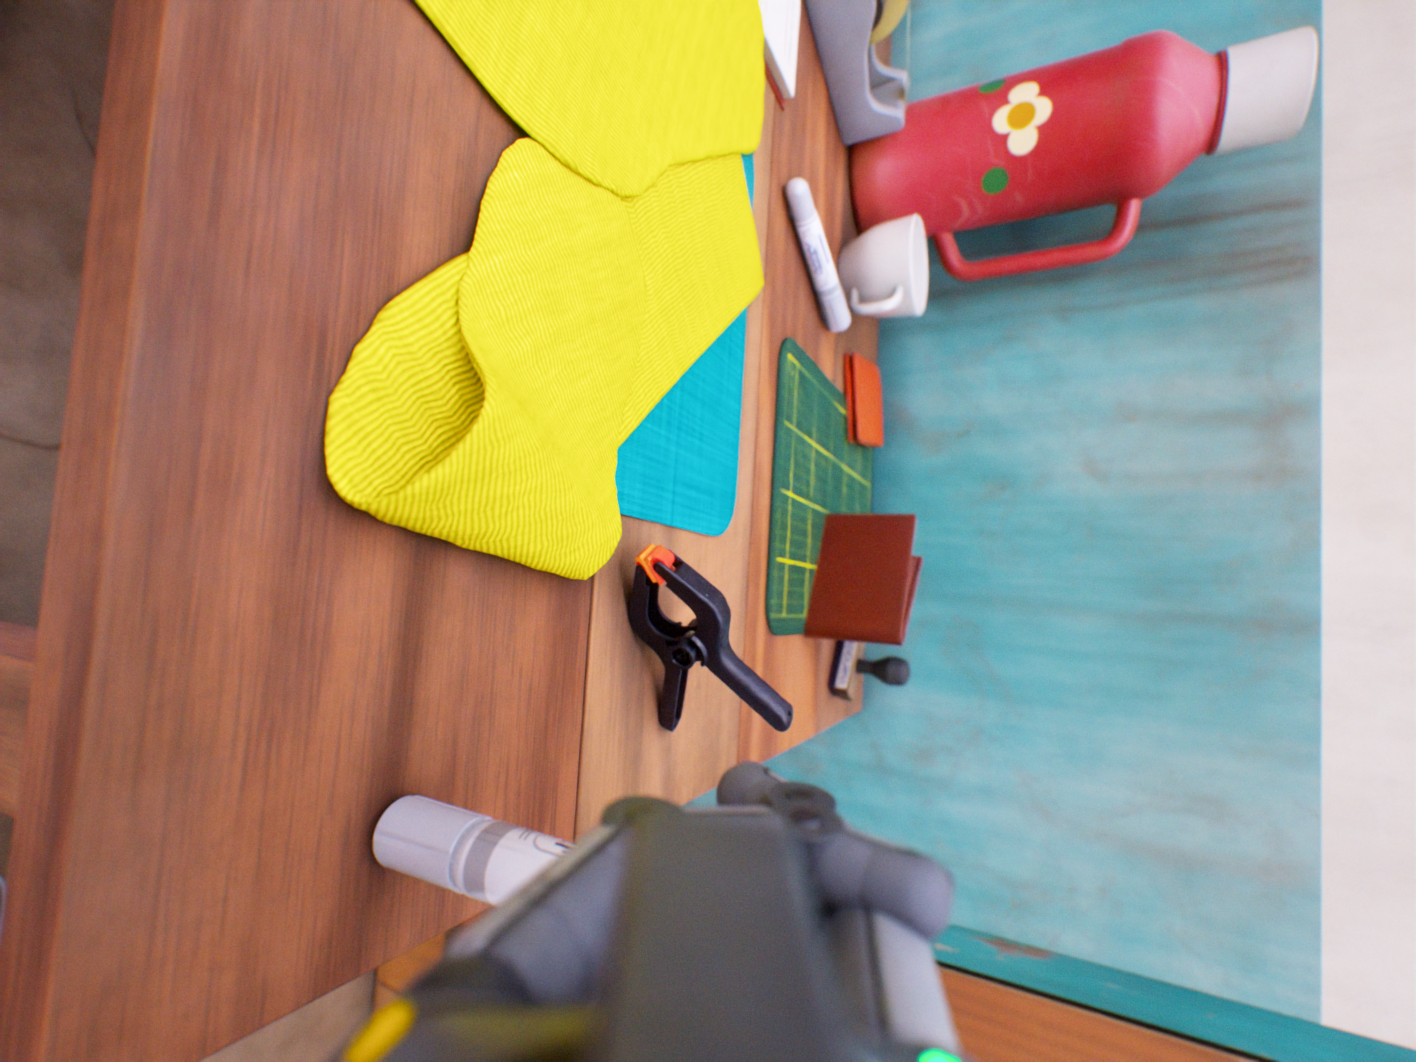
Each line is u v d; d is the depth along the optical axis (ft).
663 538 1.107
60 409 2.293
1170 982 1.925
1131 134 1.726
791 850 0.173
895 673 1.931
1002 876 2.146
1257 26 2.022
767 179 1.472
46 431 2.262
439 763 0.703
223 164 0.505
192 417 0.491
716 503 1.271
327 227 0.579
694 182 1.136
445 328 0.672
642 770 1.066
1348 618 1.813
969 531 2.281
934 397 2.373
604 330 0.897
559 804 0.882
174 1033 0.491
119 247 0.473
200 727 0.501
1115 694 2.046
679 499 1.141
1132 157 1.757
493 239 0.726
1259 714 1.883
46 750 0.459
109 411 0.458
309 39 0.561
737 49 1.286
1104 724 2.053
